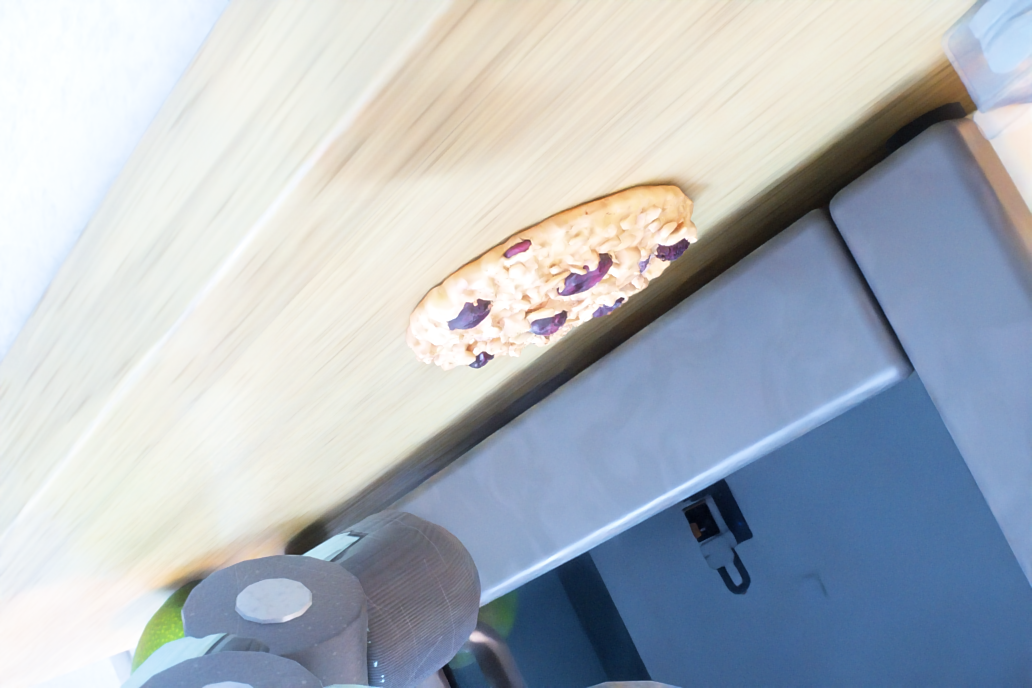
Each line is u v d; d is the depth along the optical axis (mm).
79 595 433
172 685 129
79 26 297
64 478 286
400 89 179
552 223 270
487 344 300
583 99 216
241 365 269
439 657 182
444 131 201
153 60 276
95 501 319
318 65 183
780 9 218
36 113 322
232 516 426
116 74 289
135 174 227
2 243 353
